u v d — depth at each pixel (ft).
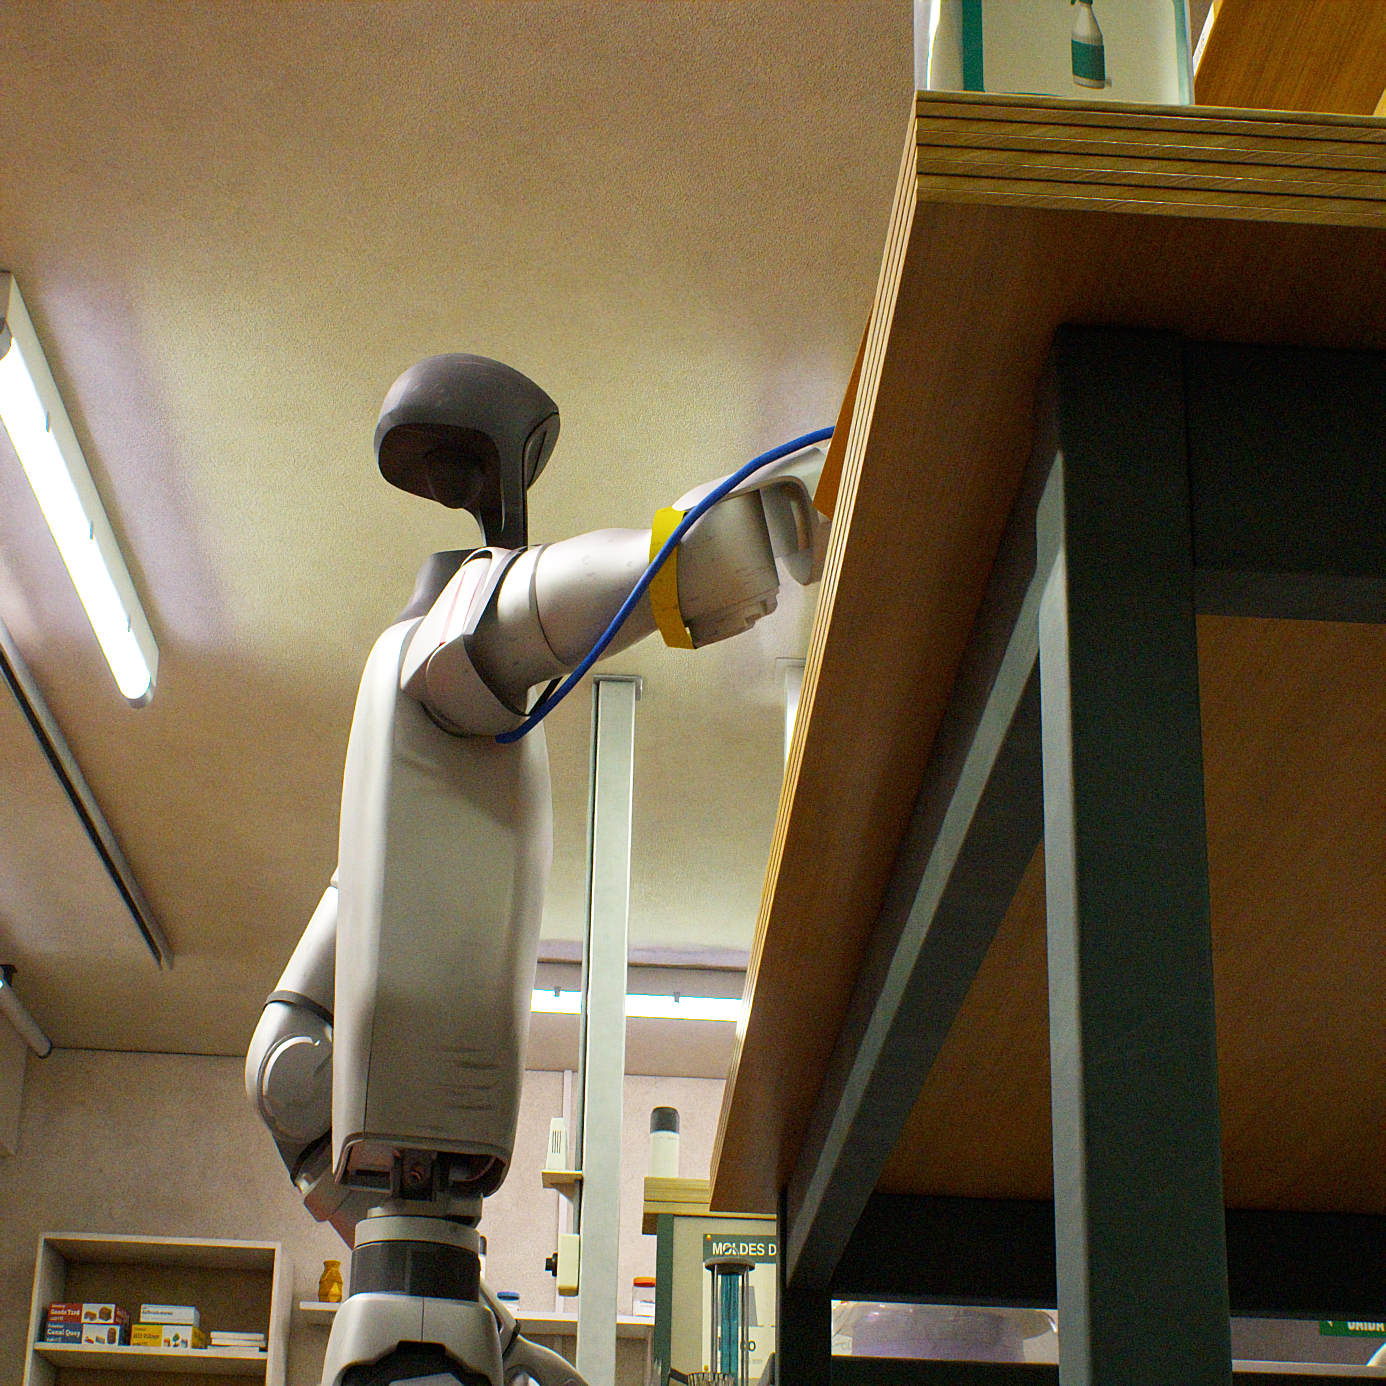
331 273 11.670
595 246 11.387
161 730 16.938
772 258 11.426
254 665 15.877
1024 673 2.392
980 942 3.110
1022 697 2.412
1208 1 9.681
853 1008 4.018
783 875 3.561
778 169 10.793
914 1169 5.233
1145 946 2.008
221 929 20.952
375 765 4.832
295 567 14.554
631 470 13.329
